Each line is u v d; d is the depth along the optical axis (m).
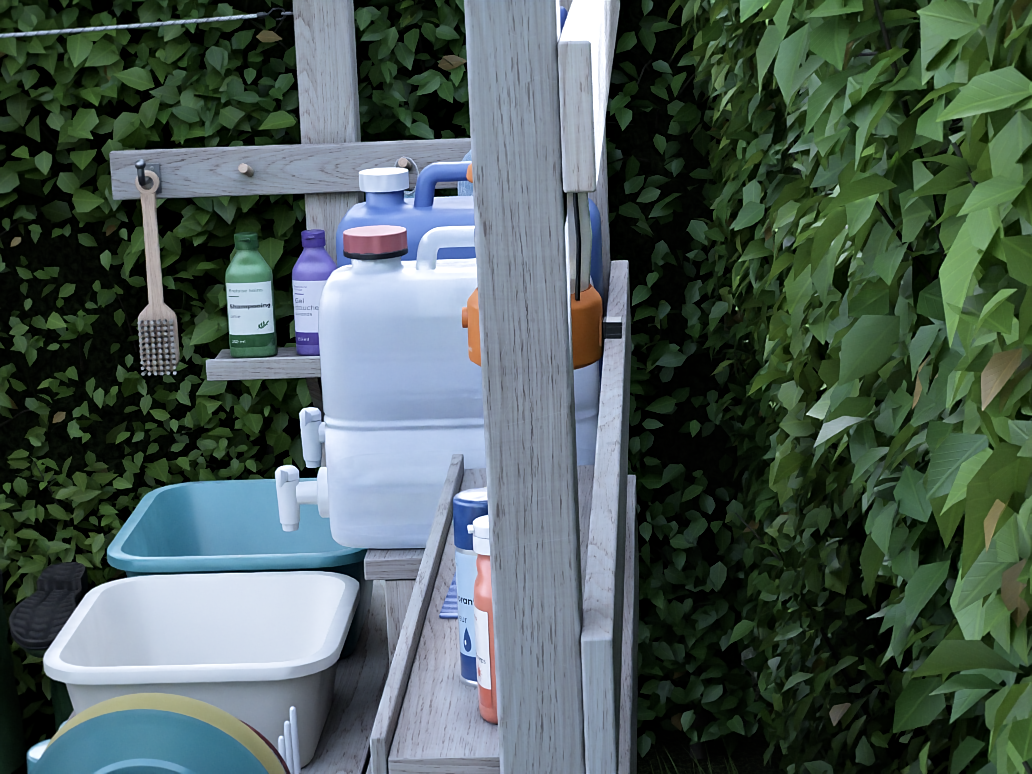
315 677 2.662
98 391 4.858
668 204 4.664
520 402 1.776
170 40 4.667
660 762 5.027
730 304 4.503
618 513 2.125
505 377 1.772
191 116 4.660
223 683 2.634
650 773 4.973
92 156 4.674
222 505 3.283
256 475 4.890
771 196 3.588
